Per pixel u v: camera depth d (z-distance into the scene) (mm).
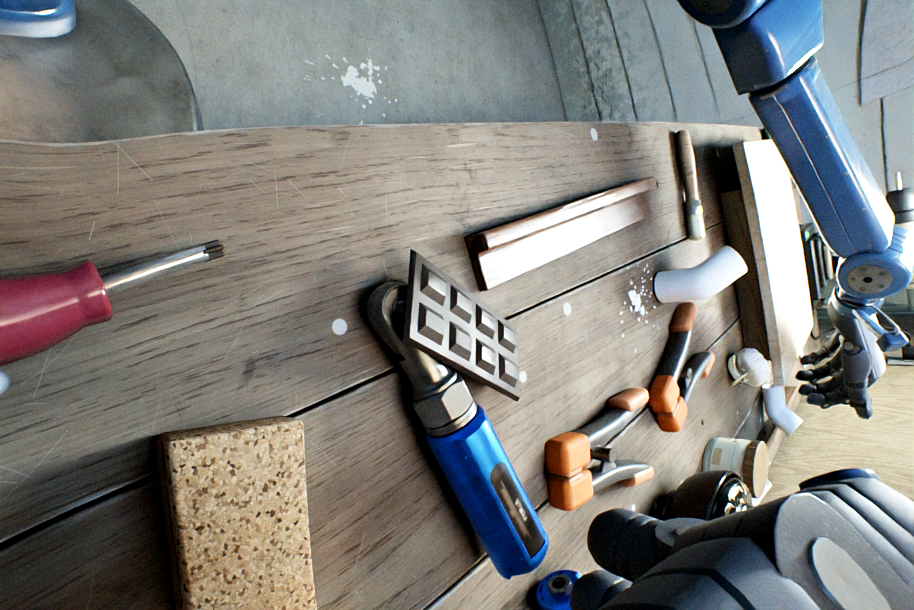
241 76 1112
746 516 73
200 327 230
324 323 273
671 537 124
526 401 390
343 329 281
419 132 333
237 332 241
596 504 445
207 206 236
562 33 1951
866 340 638
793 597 59
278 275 258
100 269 201
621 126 535
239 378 240
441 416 286
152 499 208
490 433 296
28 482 179
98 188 201
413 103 1469
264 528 214
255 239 251
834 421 924
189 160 231
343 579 269
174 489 191
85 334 195
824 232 579
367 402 289
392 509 296
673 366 534
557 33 1965
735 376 695
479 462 288
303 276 267
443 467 298
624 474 440
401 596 295
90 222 199
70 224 193
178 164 227
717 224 733
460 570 329
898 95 1282
